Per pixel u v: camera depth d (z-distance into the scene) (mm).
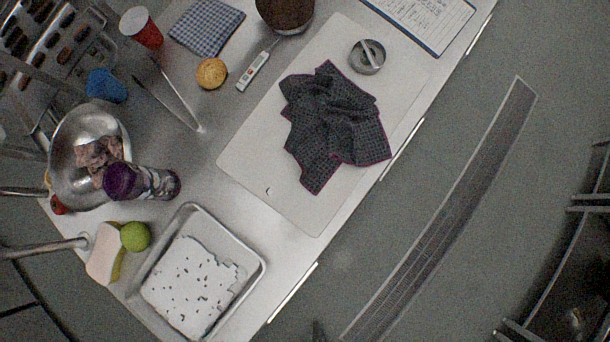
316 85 566
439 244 1387
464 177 1427
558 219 1399
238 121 630
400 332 1338
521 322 1336
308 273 687
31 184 1401
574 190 1417
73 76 819
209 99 635
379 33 654
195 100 634
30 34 486
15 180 1402
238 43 649
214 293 576
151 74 641
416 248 1385
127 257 596
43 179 1406
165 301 572
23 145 1427
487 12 666
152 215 607
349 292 1361
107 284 552
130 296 553
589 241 1188
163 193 546
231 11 646
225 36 640
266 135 611
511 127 1457
